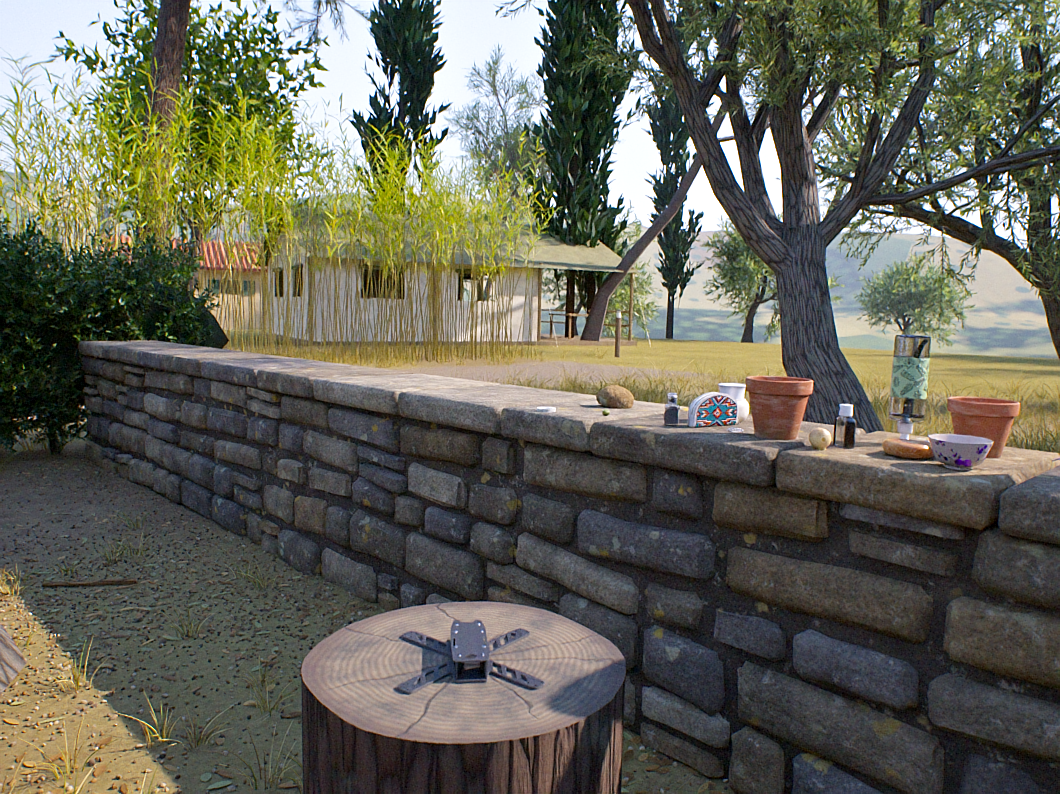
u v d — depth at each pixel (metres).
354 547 2.638
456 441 2.214
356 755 1.006
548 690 1.106
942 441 1.340
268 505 3.109
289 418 2.935
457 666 1.139
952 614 1.294
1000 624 1.245
